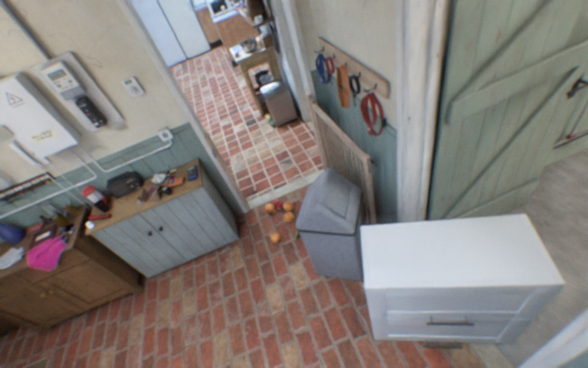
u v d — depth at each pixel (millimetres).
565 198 2143
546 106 1490
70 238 2073
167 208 2186
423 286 1255
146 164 2299
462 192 1788
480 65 1206
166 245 2428
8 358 2517
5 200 2113
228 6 5246
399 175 1614
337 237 1765
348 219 1687
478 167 1674
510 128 1542
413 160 1503
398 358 1747
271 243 2592
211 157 2416
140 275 2753
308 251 2005
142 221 2195
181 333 2238
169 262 2571
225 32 5353
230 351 2046
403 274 1313
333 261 2011
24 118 1750
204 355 2074
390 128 1511
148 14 6221
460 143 1483
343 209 1701
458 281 1230
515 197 2017
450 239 1365
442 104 1295
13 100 1676
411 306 1428
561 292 1752
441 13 1027
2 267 2024
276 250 2526
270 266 2432
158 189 2168
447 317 1467
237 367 1959
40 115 1764
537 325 1674
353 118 1985
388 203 2012
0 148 1926
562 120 1654
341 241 1786
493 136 1537
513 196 1998
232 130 4150
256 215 2878
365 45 1422
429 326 1598
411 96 1237
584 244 1897
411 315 1495
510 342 1635
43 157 2011
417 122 1342
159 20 6344
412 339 1766
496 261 1243
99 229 2108
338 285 2159
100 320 2524
